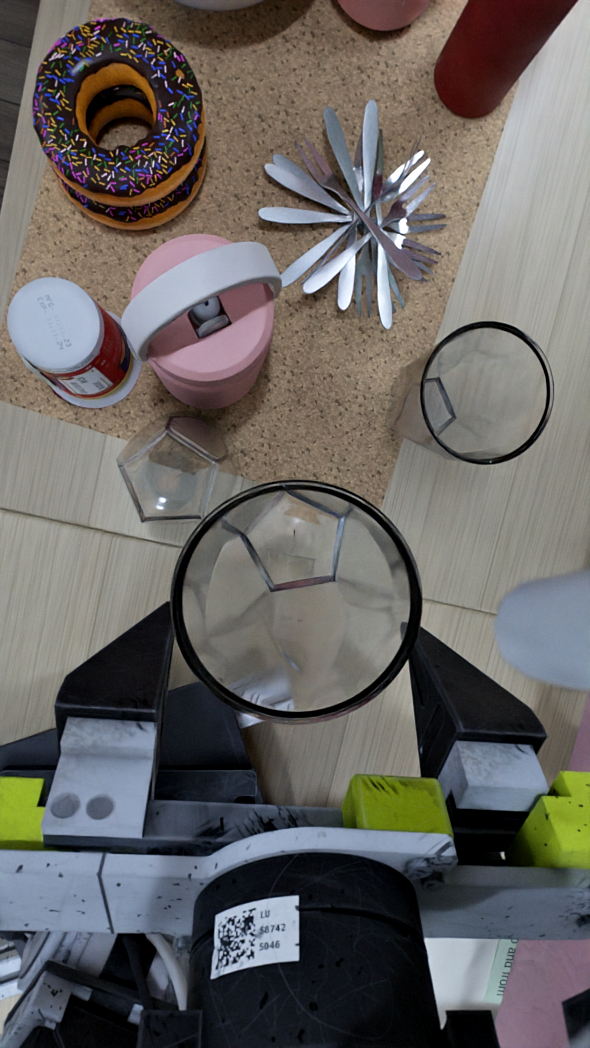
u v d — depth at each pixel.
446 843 0.148
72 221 0.451
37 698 0.491
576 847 0.159
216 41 0.448
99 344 0.365
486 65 0.413
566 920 0.169
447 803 0.181
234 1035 0.119
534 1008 0.408
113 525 0.482
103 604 0.488
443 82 0.454
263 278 0.288
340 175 0.469
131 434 0.473
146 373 0.469
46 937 0.328
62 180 0.421
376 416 0.494
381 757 0.531
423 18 0.463
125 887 0.147
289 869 0.139
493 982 0.562
